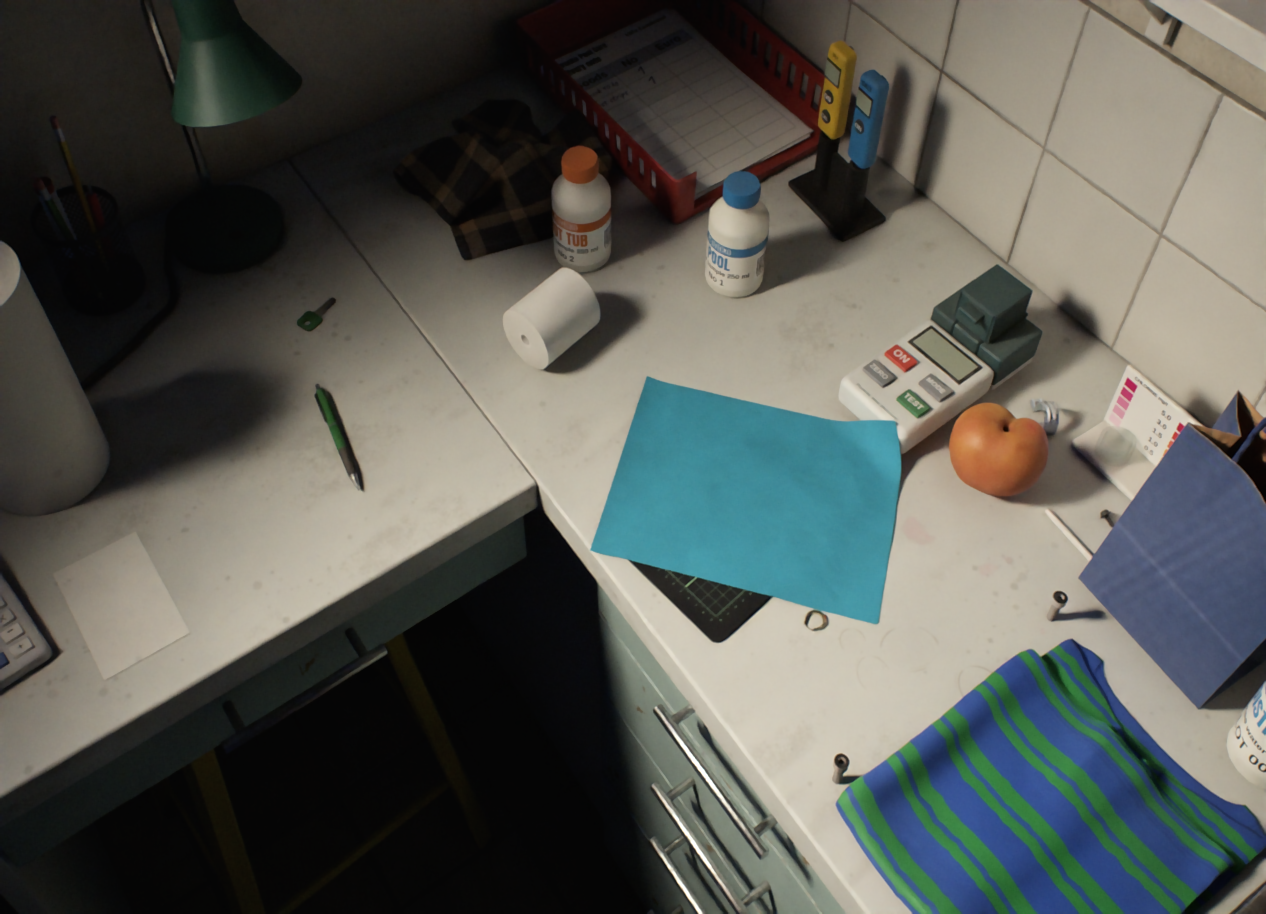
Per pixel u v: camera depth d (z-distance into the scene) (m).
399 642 1.559
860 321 1.391
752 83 1.620
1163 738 1.105
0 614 1.149
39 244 1.426
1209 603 1.060
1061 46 1.253
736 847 1.352
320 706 2.119
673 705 1.328
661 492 1.251
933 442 1.292
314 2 1.442
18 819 1.151
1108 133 1.250
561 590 1.571
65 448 1.197
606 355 1.360
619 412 1.313
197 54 1.086
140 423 1.300
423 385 1.333
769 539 1.216
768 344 1.371
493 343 1.369
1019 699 1.107
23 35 1.282
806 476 1.263
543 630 1.727
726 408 1.317
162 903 1.935
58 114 1.349
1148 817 1.053
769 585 1.186
